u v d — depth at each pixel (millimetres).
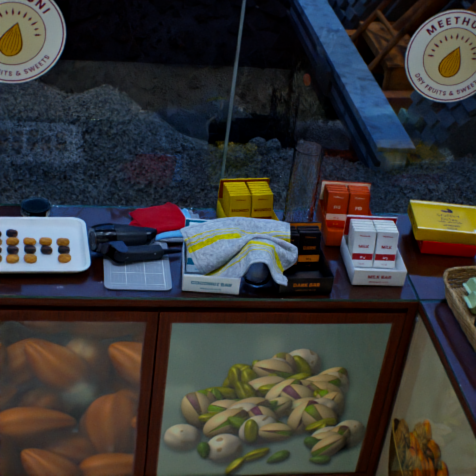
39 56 2940
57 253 2924
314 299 2892
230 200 3081
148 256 2928
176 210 3121
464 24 3068
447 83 3165
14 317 2786
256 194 3098
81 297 2782
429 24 3053
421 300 2949
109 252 2903
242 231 2940
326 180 3201
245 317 2891
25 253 2906
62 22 2897
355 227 3009
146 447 3120
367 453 3237
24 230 2999
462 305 2939
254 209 3108
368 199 3180
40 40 2915
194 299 2836
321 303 2900
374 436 3202
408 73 3129
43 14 2876
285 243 2902
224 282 2844
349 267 2994
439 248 3138
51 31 2906
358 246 3012
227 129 3148
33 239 2930
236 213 3098
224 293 2864
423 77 3143
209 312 2866
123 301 2805
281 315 2905
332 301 2905
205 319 2876
